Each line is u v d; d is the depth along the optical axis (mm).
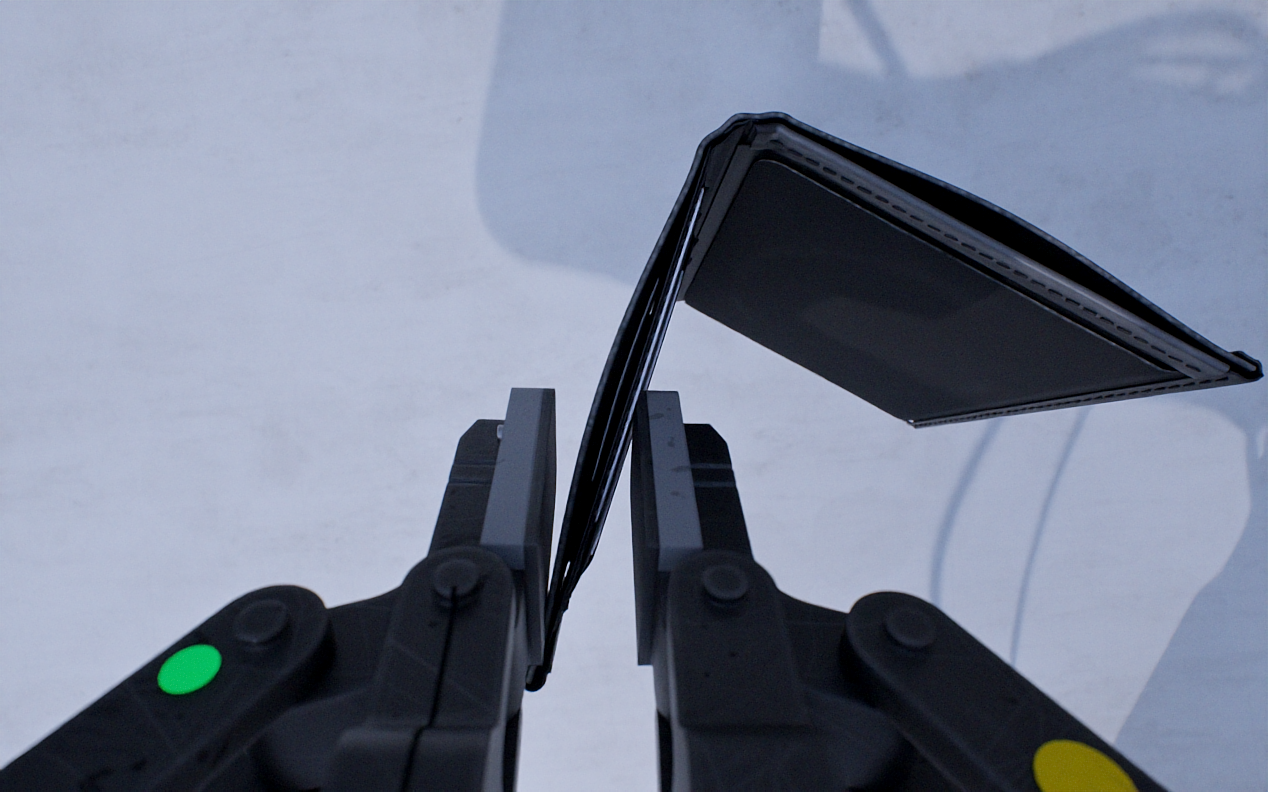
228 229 369
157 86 364
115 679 385
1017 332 129
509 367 373
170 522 379
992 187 365
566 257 369
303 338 372
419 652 69
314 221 368
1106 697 382
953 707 67
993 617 379
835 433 374
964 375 160
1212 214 365
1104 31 359
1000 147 364
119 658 384
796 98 363
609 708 384
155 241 370
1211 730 383
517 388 112
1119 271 367
